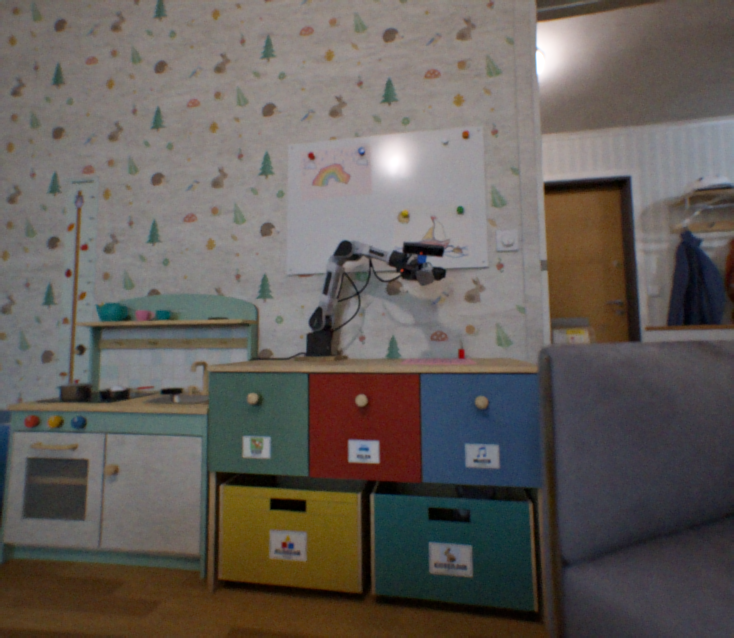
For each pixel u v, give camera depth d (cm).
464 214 153.7
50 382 180.8
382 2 167.4
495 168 154.2
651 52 248.5
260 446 114.9
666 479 55.1
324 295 146.4
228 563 115.9
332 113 167.4
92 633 102.6
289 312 163.9
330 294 146.3
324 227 162.9
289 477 153.5
